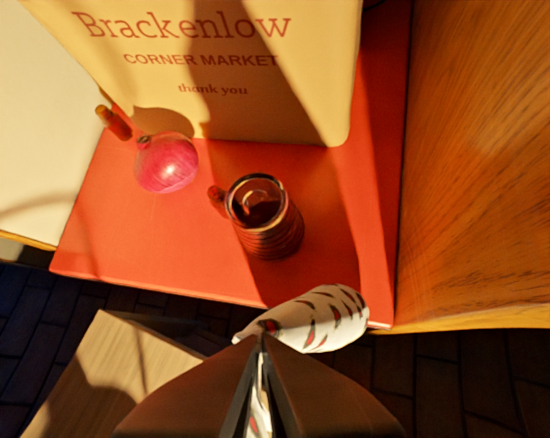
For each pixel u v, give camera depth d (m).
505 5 0.172
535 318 0.121
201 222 0.430
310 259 0.390
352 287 0.372
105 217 0.457
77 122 0.468
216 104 0.393
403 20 0.487
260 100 0.372
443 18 0.293
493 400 0.829
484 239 0.153
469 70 0.203
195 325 0.872
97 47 0.339
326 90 0.335
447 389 0.847
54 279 1.138
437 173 0.248
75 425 0.506
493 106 0.161
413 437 0.827
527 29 0.146
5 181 0.384
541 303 0.110
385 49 0.475
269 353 0.109
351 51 0.295
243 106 0.388
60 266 0.443
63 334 1.066
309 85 0.336
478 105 0.181
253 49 0.305
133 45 0.327
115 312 0.589
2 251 0.865
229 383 0.085
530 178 0.122
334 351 0.918
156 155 0.386
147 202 0.454
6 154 0.382
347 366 0.900
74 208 0.471
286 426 0.079
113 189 0.471
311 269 0.386
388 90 0.451
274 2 0.258
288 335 0.160
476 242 0.162
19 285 1.152
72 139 0.463
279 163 0.441
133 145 0.492
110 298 1.081
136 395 0.504
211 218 0.430
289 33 0.283
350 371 0.895
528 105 0.131
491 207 0.150
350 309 0.287
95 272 0.431
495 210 0.146
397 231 0.387
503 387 0.834
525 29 0.147
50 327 1.081
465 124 0.198
